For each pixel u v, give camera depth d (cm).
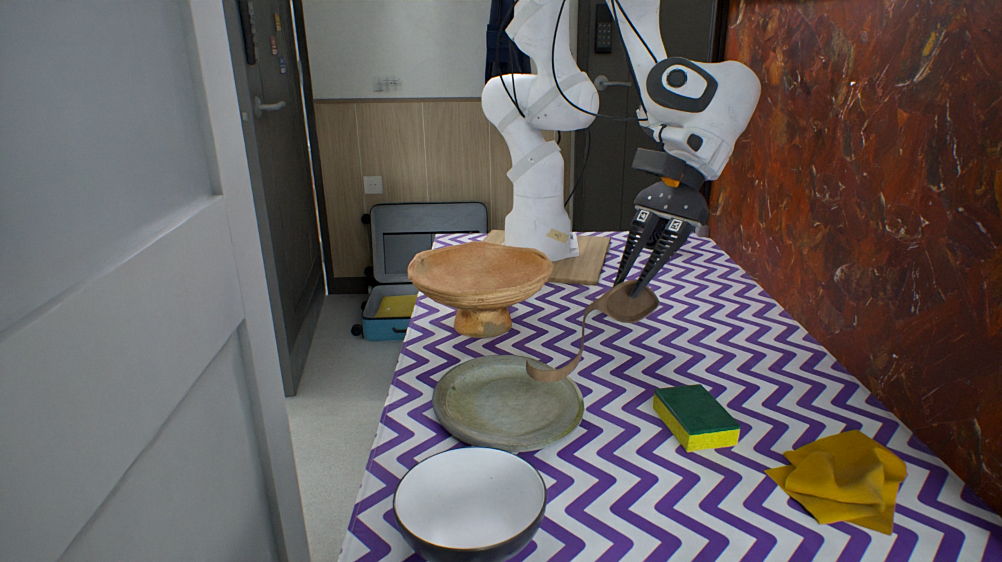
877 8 86.8
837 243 98.2
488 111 133.8
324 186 295.5
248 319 87.1
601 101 284.9
